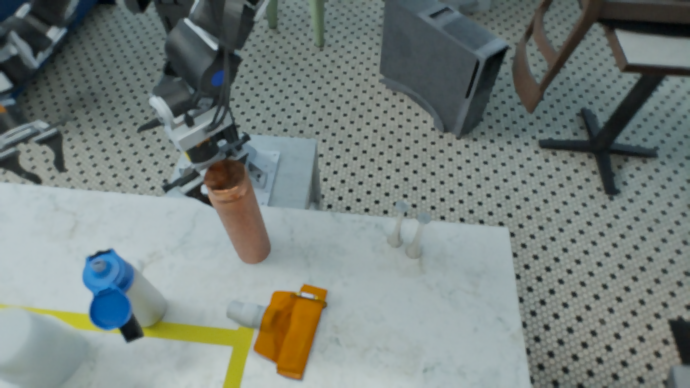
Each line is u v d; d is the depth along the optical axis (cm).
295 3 273.4
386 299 81.3
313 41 249.6
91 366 74.9
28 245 89.3
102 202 95.5
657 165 192.1
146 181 190.7
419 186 187.0
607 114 211.3
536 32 153.4
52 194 96.9
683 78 226.2
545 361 143.6
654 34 127.4
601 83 224.7
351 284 83.2
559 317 152.3
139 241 89.5
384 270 84.8
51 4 79.8
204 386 72.7
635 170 190.6
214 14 54.5
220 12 54.6
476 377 73.0
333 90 224.4
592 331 149.2
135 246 88.8
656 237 170.6
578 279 160.6
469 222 175.9
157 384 73.0
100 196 96.4
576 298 156.3
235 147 72.8
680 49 123.0
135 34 256.1
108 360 75.5
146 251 88.1
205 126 60.4
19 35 79.0
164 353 76.0
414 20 184.5
